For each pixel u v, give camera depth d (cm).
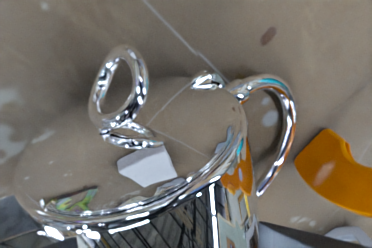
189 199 11.5
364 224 37.0
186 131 13.3
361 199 22.0
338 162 24.2
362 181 22.4
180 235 12.3
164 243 12.2
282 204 30.9
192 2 18.1
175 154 12.4
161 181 11.7
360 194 22.1
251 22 19.7
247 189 14.6
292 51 21.6
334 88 24.5
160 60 19.3
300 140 26.6
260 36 20.4
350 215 35.2
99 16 17.2
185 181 11.6
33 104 18.8
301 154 27.1
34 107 18.9
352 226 34.8
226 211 13.3
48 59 17.7
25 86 18.2
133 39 18.3
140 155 12.6
